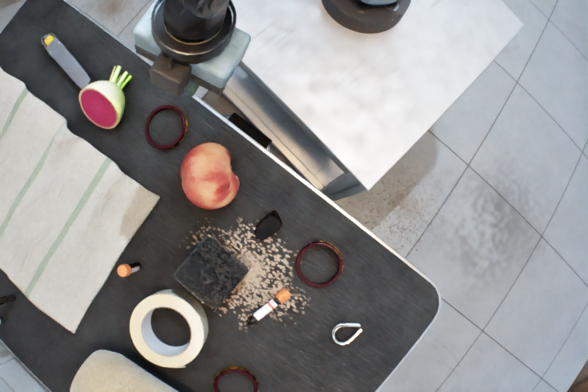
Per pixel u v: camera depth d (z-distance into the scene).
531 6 1.368
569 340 1.282
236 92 1.139
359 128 0.678
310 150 1.136
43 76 0.652
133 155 0.649
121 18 1.294
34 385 0.698
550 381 1.269
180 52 0.305
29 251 0.621
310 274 0.648
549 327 1.282
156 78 0.347
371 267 0.653
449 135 1.311
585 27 1.380
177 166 0.651
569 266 1.301
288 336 0.640
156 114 0.655
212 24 0.289
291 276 0.647
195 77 0.368
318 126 0.676
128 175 0.647
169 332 0.633
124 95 0.655
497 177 1.309
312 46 0.685
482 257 1.288
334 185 0.879
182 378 0.628
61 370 0.618
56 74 0.653
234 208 0.650
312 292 0.646
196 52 0.309
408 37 0.694
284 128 1.137
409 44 0.693
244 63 0.679
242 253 0.646
